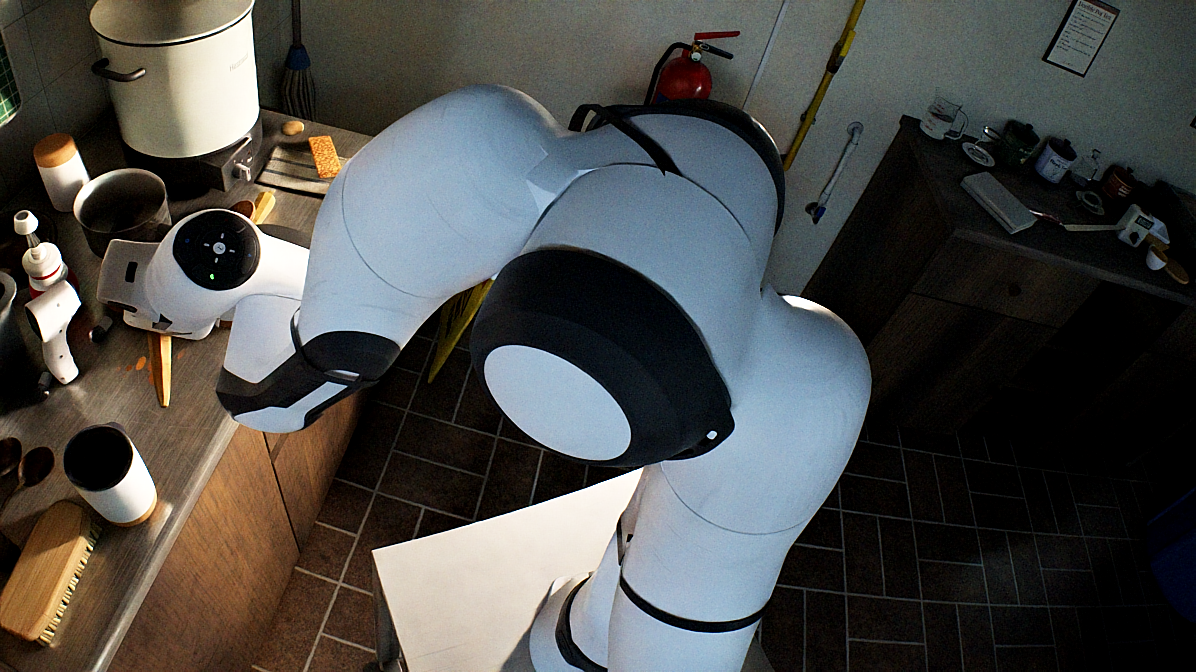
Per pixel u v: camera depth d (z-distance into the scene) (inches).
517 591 28.62
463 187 12.23
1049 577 55.66
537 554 30.25
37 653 20.21
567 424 9.45
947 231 53.30
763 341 11.24
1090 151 61.48
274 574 46.32
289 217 43.14
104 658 21.03
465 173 12.22
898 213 63.77
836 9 62.66
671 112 13.51
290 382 17.78
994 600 54.32
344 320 15.93
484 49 76.84
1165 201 56.12
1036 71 58.83
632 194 10.91
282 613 51.78
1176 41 50.24
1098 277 49.31
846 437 10.76
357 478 63.93
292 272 21.83
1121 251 51.58
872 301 64.75
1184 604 47.16
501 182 12.28
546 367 9.35
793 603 55.96
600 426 9.27
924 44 61.69
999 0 56.12
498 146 12.38
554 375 9.29
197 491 28.20
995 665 48.13
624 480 33.99
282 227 23.56
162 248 20.23
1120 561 55.79
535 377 9.48
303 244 23.12
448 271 13.70
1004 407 71.15
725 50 69.05
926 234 56.94
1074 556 57.43
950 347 60.37
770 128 73.11
